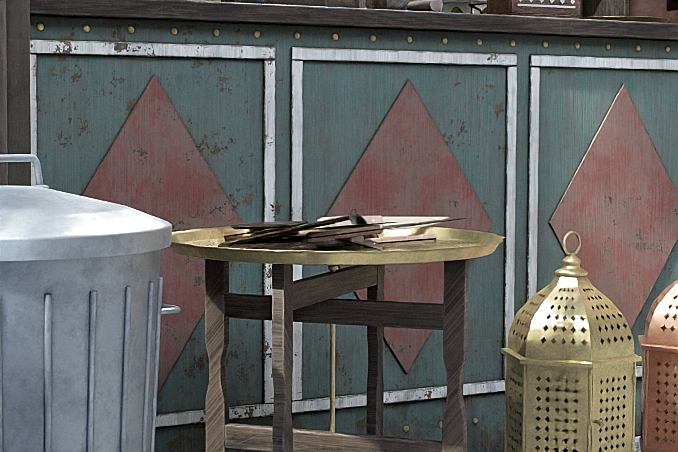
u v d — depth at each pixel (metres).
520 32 2.723
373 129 2.605
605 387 2.402
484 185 2.728
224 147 2.468
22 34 2.126
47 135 2.319
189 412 2.462
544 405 2.410
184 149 2.429
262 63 2.492
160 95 2.402
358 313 2.119
